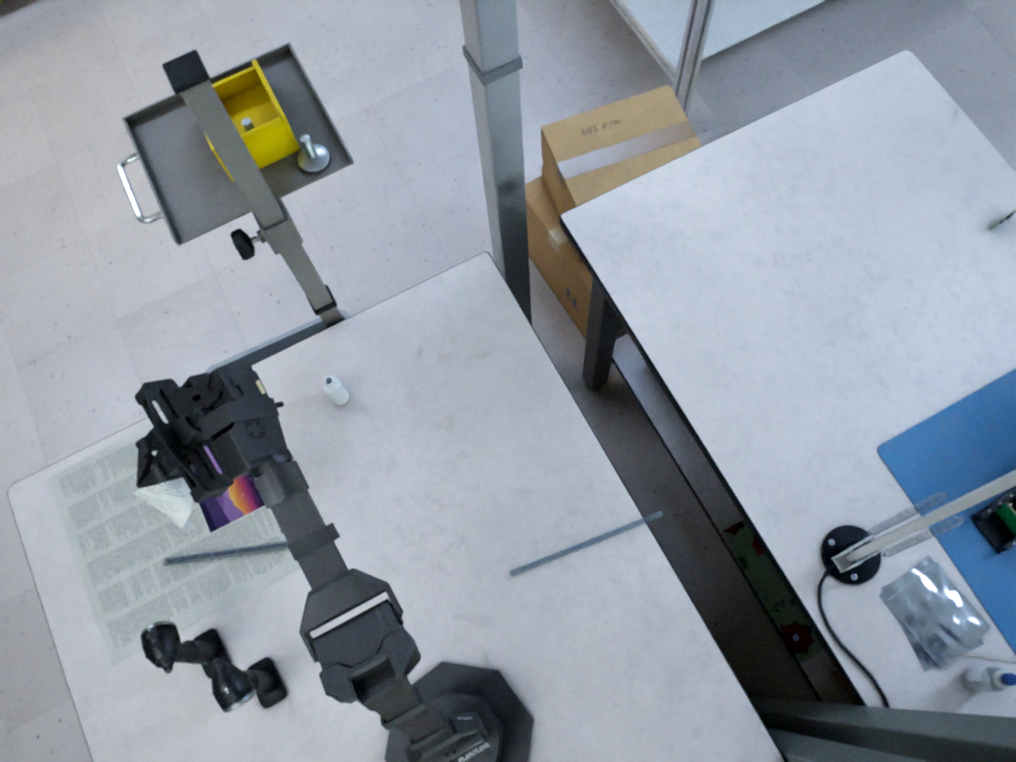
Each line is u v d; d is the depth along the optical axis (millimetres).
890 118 1515
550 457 1336
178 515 1041
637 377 2021
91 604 1292
